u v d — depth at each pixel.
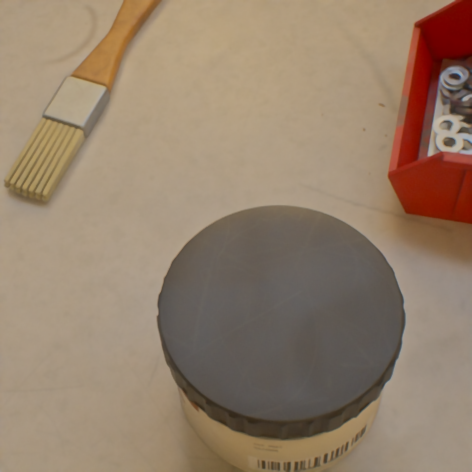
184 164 0.486
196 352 0.352
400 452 0.393
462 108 0.457
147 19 0.541
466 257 0.432
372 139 0.474
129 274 0.458
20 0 0.567
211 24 0.531
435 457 0.389
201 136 0.493
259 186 0.471
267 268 0.365
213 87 0.508
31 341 0.449
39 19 0.556
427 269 0.433
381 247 0.442
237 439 0.366
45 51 0.542
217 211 0.468
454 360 0.409
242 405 0.339
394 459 0.392
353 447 0.388
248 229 0.375
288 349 0.346
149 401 0.423
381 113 0.481
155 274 0.456
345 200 0.459
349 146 0.474
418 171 0.419
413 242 0.441
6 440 0.425
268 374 0.343
